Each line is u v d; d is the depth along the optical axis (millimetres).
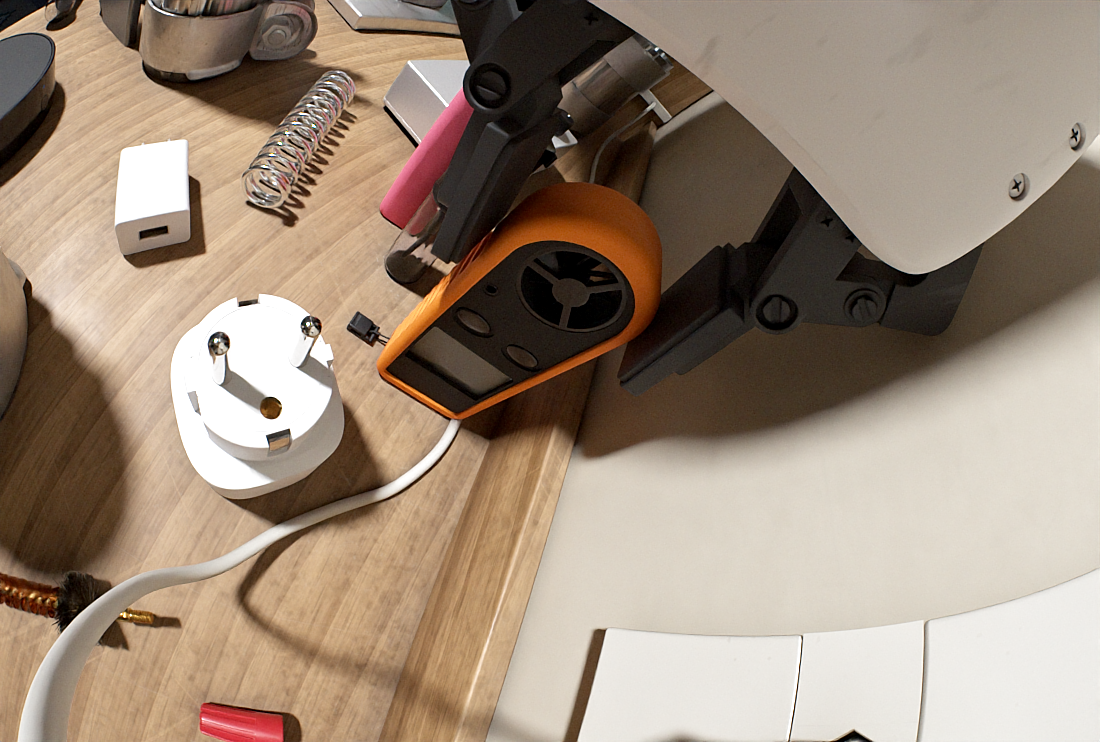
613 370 175
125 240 81
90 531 60
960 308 68
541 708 90
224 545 96
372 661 116
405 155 203
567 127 250
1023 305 52
